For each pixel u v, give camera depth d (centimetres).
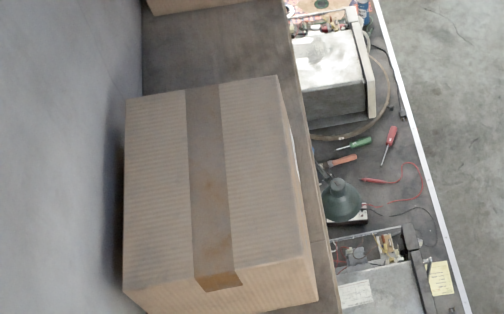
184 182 73.9
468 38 407.2
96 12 86.6
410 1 426.3
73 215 65.7
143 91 102.2
